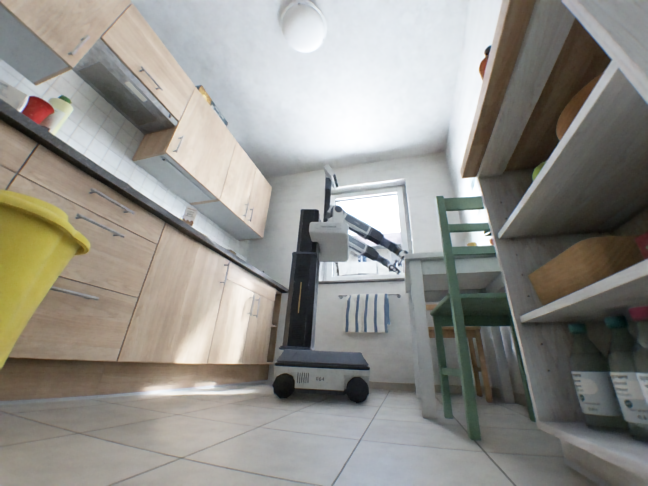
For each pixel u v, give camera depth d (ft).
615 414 1.542
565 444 1.800
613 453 1.168
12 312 1.370
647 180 1.680
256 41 6.697
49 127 3.082
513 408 4.294
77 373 3.229
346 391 4.591
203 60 7.182
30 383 2.764
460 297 2.993
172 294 4.574
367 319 7.691
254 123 9.163
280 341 8.407
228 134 7.935
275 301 9.008
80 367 3.270
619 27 1.026
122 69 4.766
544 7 1.485
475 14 5.372
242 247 10.029
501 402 5.004
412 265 4.408
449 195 9.102
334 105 8.381
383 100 8.132
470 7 5.606
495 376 6.151
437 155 9.995
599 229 2.327
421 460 1.892
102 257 3.487
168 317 4.450
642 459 1.051
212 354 5.411
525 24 1.624
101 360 3.350
